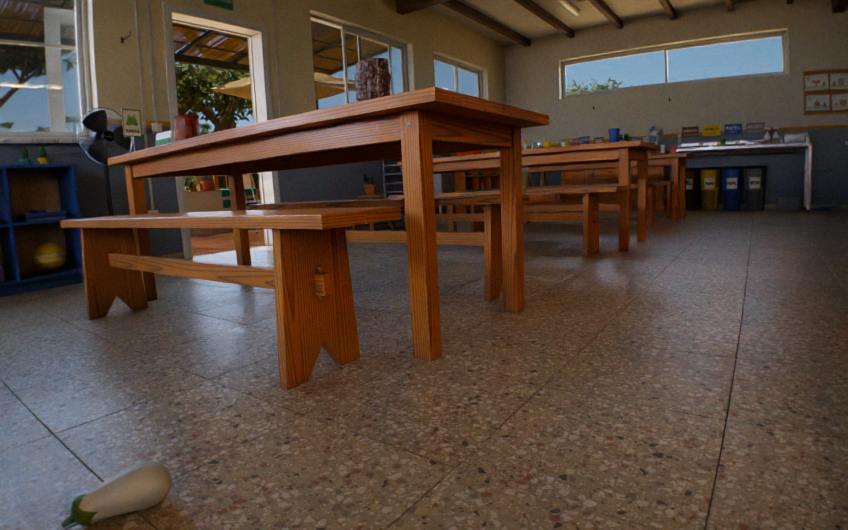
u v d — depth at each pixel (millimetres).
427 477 820
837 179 6008
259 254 4130
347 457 895
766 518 637
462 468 842
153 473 736
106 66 3386
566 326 1643
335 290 1337
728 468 772
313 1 4973
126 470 730
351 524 706
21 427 1018
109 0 3346
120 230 2130
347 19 5392
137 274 2204
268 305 2181
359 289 2436
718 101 6744
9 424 1031
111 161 2292
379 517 720
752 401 1002
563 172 7833
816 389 1021
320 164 2373
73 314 2160
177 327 1869
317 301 1286
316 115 1406
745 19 6338
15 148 2941
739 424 911
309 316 1266
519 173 1782
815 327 1445
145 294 2380
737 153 6654
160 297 2477
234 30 4358
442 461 867
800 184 6292
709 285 2123
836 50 5743
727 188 6607
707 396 1048
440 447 915
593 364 1288
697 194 7121
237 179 2782
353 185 5614
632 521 671
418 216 1308
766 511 651
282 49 4699
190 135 2162
